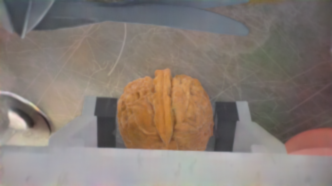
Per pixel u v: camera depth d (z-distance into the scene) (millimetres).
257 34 332
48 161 213
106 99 263
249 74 357
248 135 249
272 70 347
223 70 365
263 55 341
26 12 367
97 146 262
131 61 399
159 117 242
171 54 376
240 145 256
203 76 377
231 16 331
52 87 465
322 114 354
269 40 331
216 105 263
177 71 385
